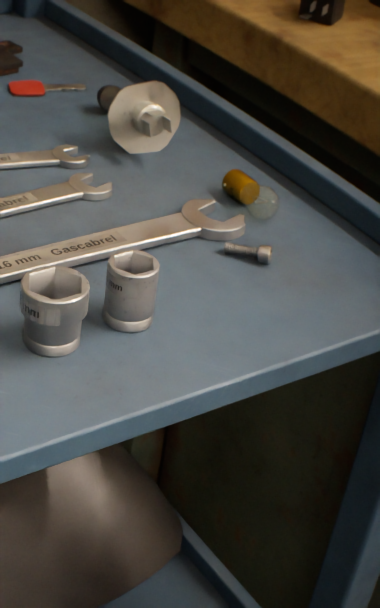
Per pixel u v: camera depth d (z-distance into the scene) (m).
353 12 0.765
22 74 0.726
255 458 1.007
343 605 0.670
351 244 0.576
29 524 0.760
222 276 0.542
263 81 0.736
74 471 0.778
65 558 0.770
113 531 0.784
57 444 0.444
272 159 0.635
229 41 0.754
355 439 0.871
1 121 0.666
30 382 0.470
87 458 0.785
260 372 0.485
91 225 0.573
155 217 0.584
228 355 0.492
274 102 0.785
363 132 0.665
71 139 0.651
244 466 1.027
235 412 1.015
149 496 0.814
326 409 0.894
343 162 0.741
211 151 0.650
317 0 0.726
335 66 0.672
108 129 0.665
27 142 0.645
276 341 0.503
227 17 0.747
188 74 0.877
